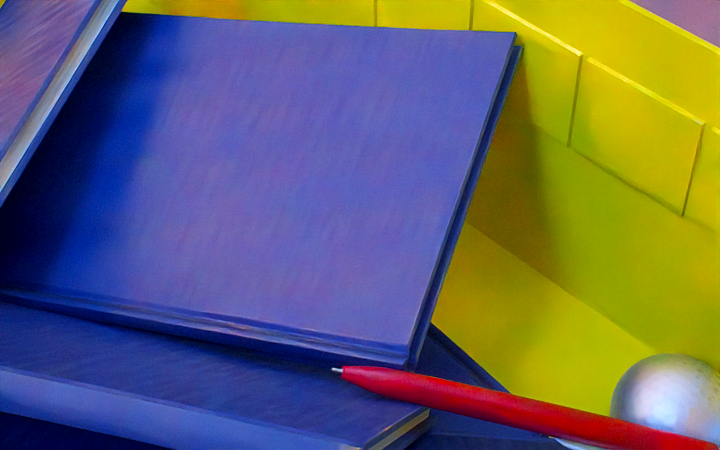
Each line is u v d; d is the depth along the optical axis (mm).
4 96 526
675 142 457
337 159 481
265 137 498
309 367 473
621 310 528
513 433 478
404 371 429
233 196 489
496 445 446
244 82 516
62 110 544
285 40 520
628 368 522
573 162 504
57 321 478
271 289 462
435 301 447
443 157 465
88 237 504
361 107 489
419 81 486
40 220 517
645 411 466
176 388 381
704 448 456
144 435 354
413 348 440
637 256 505
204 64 529
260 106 507
